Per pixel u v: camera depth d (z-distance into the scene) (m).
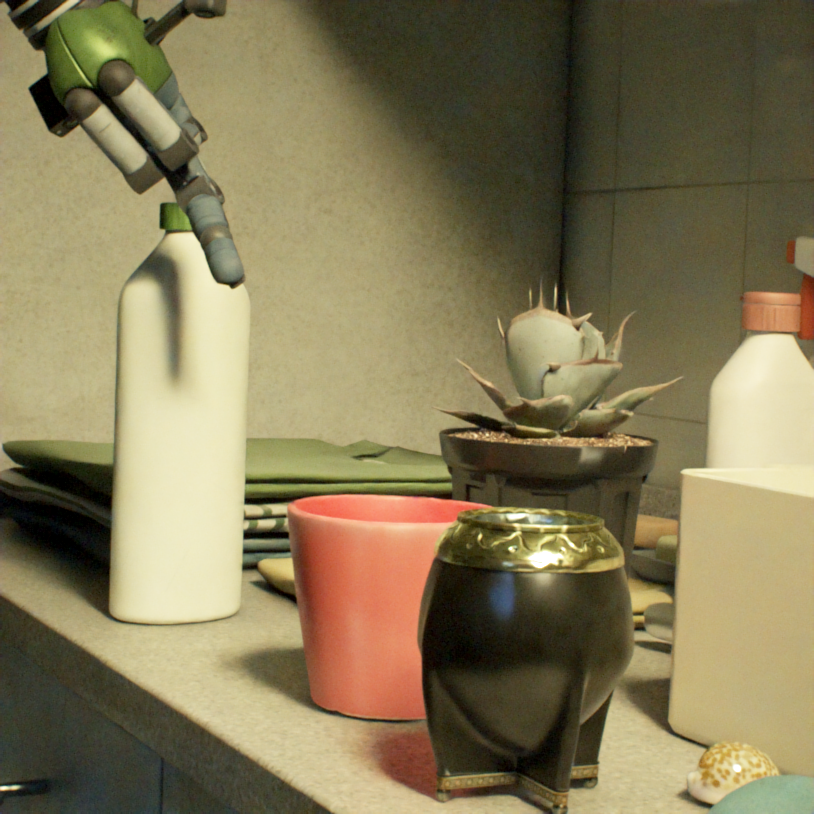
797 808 0.561
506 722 0.740
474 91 1.735
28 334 1.567
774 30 1.501
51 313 1.574
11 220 1.553
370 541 0.865
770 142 1.505
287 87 1.653
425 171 1.719
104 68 0.988
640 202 1.671
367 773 0.794
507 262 1.764
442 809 0.744
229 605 1.138
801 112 1.470
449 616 0.736
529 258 1.774
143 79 1.010
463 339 1.749
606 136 1.722
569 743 0.730
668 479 1.630
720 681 0.848
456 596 0.736
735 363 1.092
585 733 0.778
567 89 1.779
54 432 1.583
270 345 1.664
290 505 0.910
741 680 0.834
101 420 1.600
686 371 1.607
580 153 1.762
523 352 0.988
